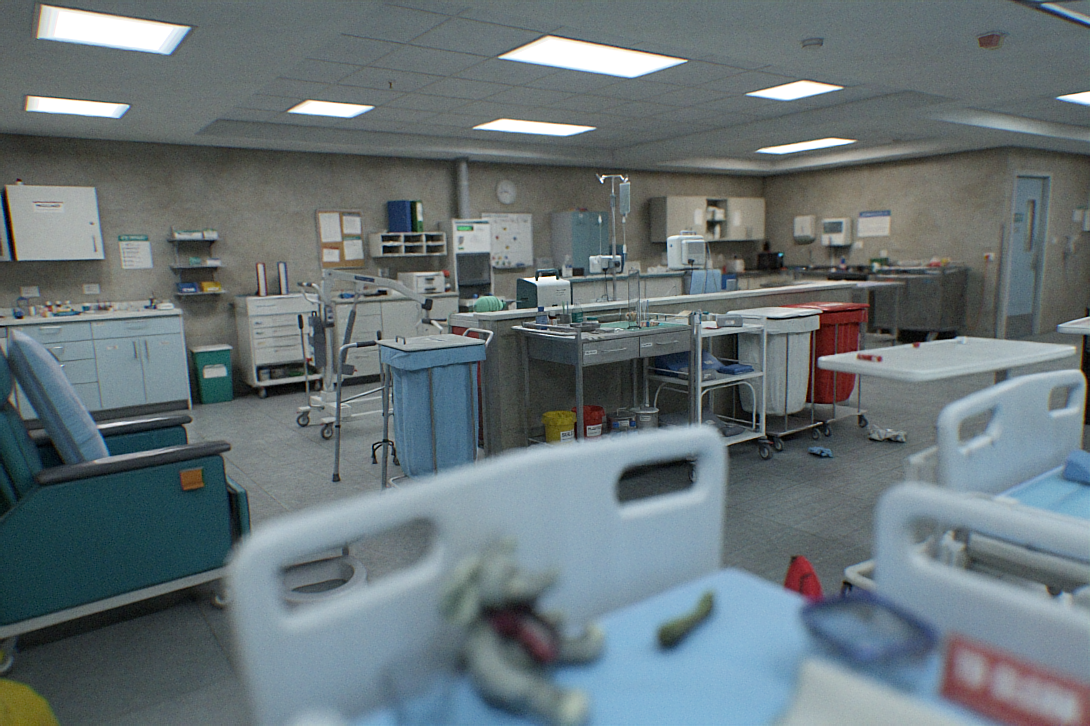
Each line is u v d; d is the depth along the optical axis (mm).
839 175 10775
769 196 11787
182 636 2663
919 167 9842
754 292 5183
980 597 1105
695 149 8319
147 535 2654
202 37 3629
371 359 7696
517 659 1009
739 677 1062
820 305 5167
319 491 4243
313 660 1006
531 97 5968
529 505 1194
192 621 2770
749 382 4913
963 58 4525
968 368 2337
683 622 1156
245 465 4824
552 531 1229
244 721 2165
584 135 8041
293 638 986
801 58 4372
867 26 3772
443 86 5492
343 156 7825
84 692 2342
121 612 2862
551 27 4119
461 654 1094
